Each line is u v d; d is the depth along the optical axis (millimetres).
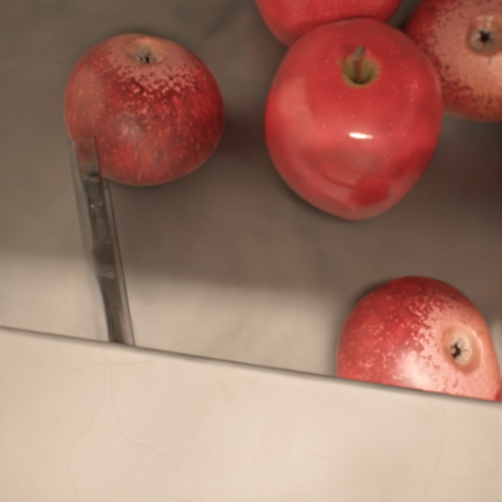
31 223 444
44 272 434
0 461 149
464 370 363
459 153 456
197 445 149
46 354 156
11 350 156
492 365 370
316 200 406
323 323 422
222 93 471
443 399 152
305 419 151
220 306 426
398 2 441
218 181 452
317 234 440
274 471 148
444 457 148
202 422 151
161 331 422
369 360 366
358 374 368
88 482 147
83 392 153
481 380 364
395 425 150
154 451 149
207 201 447
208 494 146
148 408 152
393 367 361
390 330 366
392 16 452
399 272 432
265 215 444
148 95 410
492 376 368
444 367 360
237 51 481
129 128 408
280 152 399
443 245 437
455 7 430
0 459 149
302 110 384
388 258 434
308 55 390
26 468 148
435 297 374
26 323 424
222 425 151
